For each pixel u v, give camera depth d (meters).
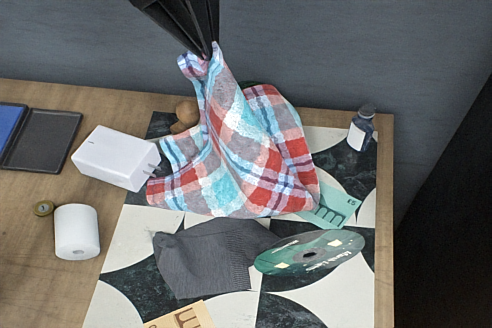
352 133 0.611
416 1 0.524
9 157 0.609
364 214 0.583
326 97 0.673
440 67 0.605
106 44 0.627
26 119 0.637
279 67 0.631
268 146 0.501
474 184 0.607
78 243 0.509
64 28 0.611
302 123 0.654
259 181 0.507
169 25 0.416
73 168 0.609
